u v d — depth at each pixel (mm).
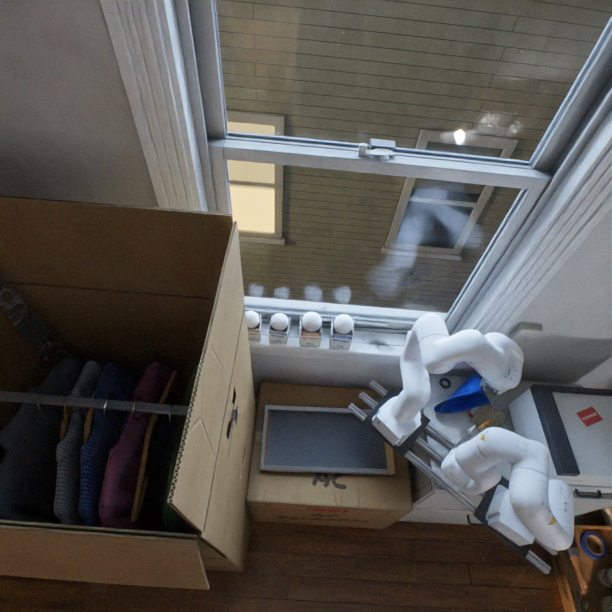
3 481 913
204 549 827
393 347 1404
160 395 1186
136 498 921
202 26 725
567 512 950
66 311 1031
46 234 807
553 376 1545
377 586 1604
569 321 1249
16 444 945
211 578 1578
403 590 1602
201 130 842
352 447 1464
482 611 1578
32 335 1062
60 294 971
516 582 1647
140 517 1167
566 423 1252
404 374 1181
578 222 909
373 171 916
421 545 1707
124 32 640
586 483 1211
